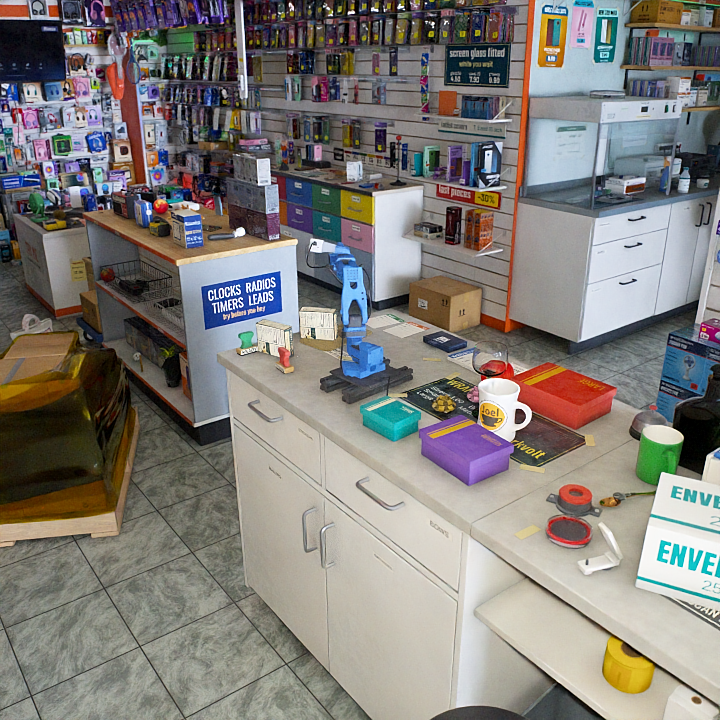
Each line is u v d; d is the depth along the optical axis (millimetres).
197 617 2321
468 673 1478
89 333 4354
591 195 3968
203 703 2003
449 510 1311
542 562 1168
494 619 1380
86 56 7788
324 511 1765
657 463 1351
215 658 2159
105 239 4023
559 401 1594
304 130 5781
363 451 1506
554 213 4180
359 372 1751
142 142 7983
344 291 1784
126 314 4242
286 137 6270
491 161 4292
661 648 990
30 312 5158
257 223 3290
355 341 1784
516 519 1279
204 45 6709
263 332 1975
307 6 5268
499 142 4281
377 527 1572
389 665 1685
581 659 1282
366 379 1753
